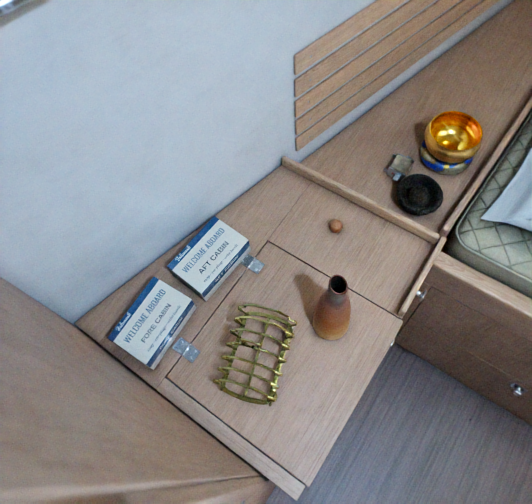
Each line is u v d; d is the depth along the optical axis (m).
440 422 1.449
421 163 1.055
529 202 0.886
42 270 0.733
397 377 1.525
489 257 0.933
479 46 1.220
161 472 0.236
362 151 1.084
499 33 1.238
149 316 0.833
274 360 0.825
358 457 1.422
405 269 0.887
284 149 0.999
